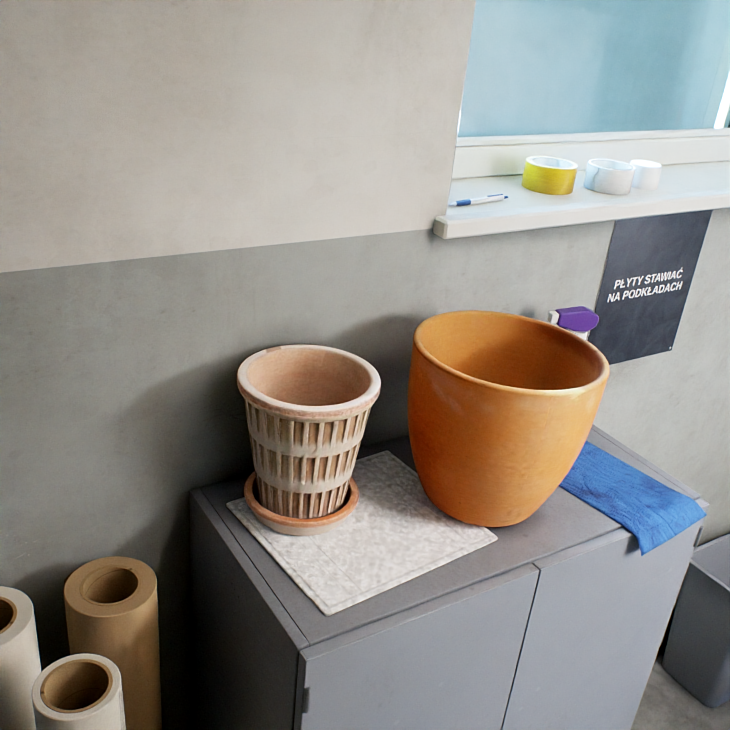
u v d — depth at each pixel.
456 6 1.201
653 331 1.818
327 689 1.098
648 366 1.873
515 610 1.261
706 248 1.788
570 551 1.293
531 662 1.361
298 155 1.174
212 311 1.214
